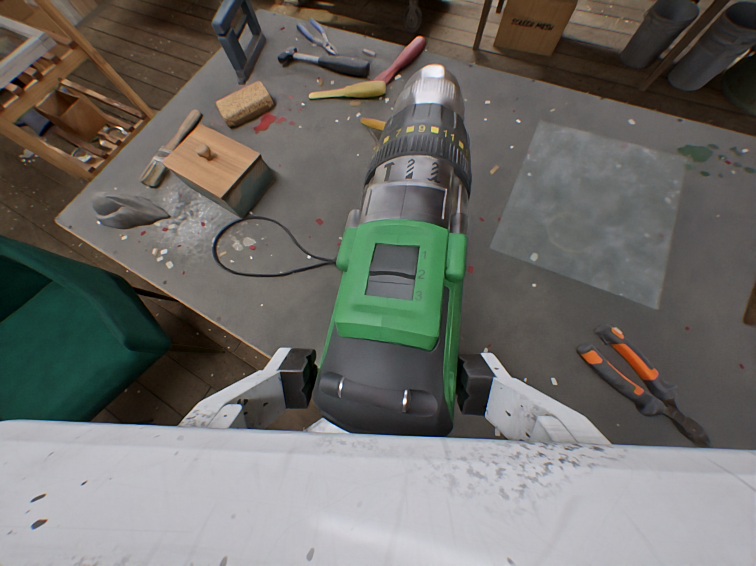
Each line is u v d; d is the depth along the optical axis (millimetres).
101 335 843
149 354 881
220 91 604
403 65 563
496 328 388
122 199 469
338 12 2081
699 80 1493
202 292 448
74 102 1228
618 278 395
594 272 401
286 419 1185
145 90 1987
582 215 432
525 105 514
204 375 1279
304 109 562
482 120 511
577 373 361
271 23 667
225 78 616
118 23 2302
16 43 1017
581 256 411
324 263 435
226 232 482
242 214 481
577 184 450
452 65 565
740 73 1454
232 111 538
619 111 490
